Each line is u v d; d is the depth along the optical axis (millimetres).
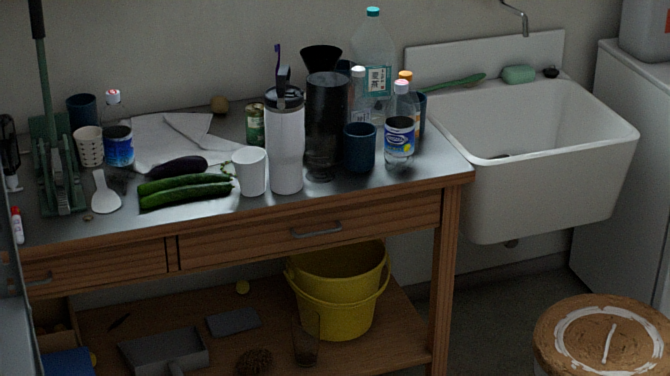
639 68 2737
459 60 2824
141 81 2552
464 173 2330
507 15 2830
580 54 2983
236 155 2224
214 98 2572
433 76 2821
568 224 2676
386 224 2369
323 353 2640
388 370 2603
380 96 2479
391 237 3071
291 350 2650
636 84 2766
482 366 2926
